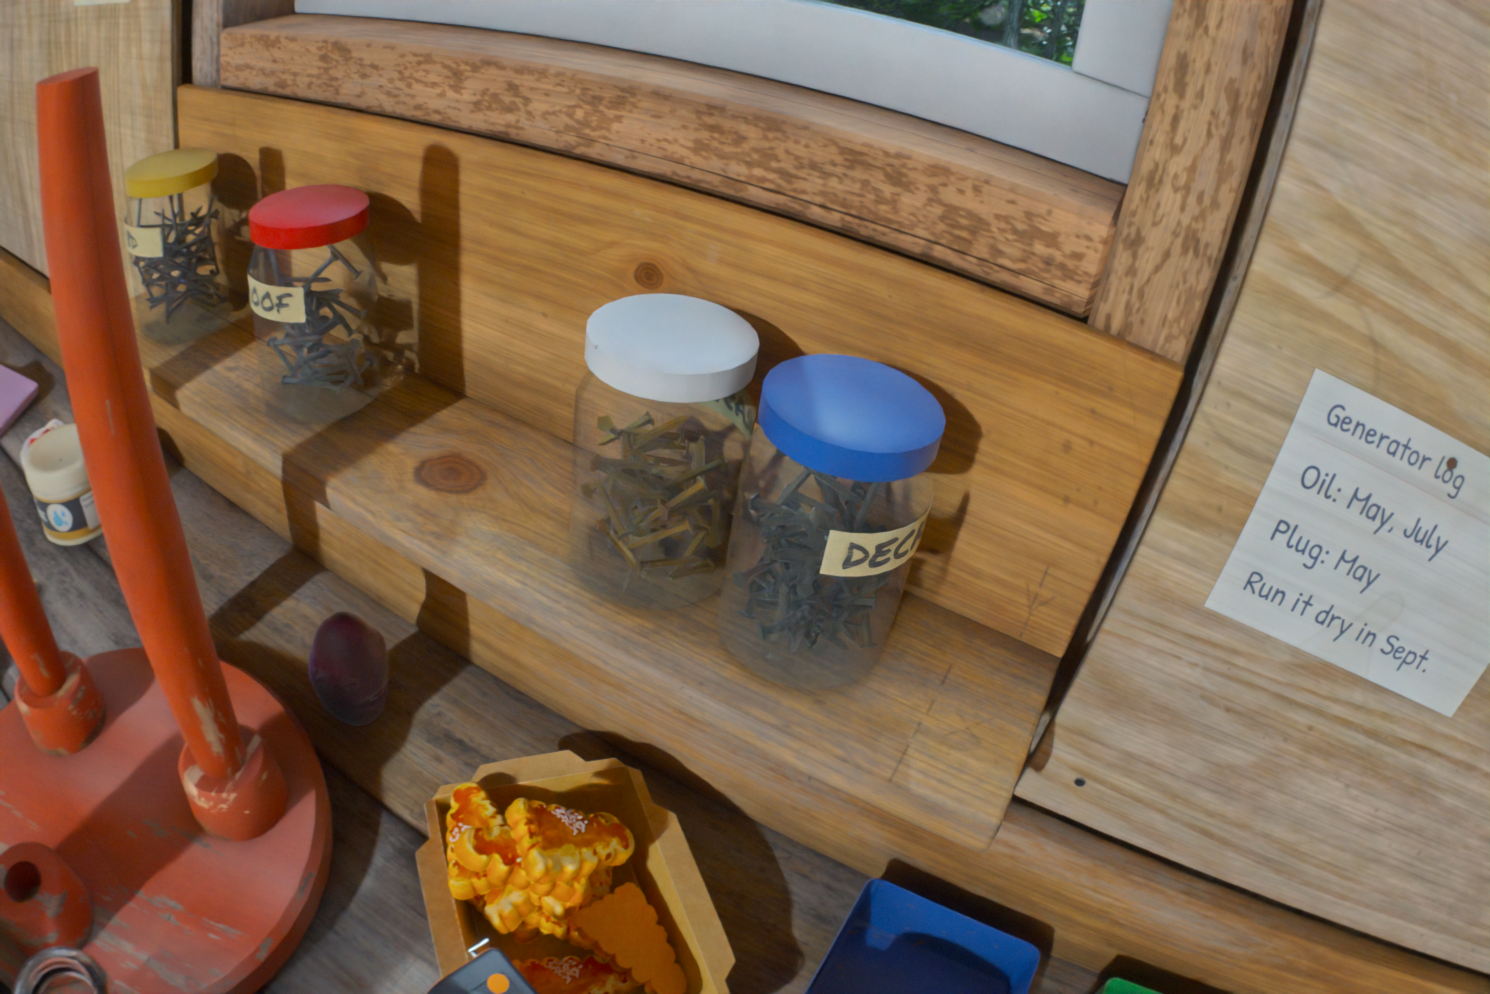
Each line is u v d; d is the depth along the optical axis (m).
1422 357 0.275
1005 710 0.389
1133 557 0.380
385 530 0.438
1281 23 0.259
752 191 0.400
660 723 0.576
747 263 0.405
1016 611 0.420
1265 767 0.387
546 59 0.431
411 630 0.671
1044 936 0.506
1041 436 0.375
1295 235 0.284
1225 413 0.330
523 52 0.444
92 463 0.319
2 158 0.789
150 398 0.761
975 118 0.402
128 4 0.540
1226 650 0.373
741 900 0.530
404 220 0.494
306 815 0.485
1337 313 0.288
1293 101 0.338
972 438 0.392
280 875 0.447
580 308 0.462
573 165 0.425
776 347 0.418
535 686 0.626
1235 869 0.422
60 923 0.349
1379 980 0.394
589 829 0.469
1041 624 0.417
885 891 0.502
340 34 0.481
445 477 0.468
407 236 0.498
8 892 0.344
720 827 0.574
